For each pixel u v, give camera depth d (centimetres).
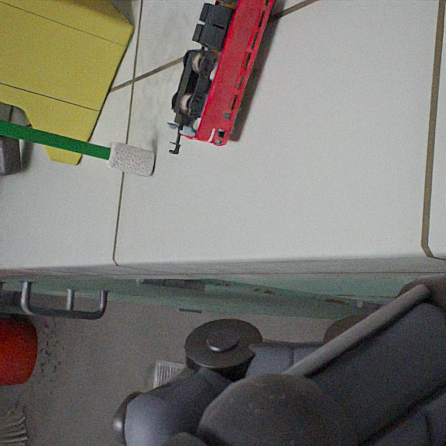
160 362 189.4
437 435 8.0
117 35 40.1
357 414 7.7
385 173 23.9
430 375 8.0
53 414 235.9
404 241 22.9
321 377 8.0
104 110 42.1
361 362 8.1
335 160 25.9
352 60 26.1
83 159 43.4
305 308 90.8
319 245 25.9
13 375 250.0
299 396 7.5
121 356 207.0
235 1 29.1
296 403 7.4
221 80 29.2
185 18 36.2
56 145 33.6
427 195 22.4
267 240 28.3
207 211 32.0
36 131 33.0
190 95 29.2
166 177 35.3
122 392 203.3
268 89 29.8
